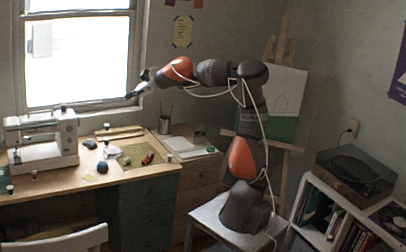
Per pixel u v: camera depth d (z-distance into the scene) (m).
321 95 2.451
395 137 1.956
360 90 2.147
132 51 2.279
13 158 1.768
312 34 2.423
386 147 2.026
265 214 1.766
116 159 2.047
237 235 1.776
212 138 2.852
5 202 1.586
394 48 1.858
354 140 2.249
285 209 2.928
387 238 1.600
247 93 1.596
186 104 2.578
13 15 1.778
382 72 1.972
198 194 2.326
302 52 2.541
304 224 2.227
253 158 1.641
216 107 2.728
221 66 1.686
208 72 1.698
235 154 1.660
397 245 1.543
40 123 1.748
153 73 2.333
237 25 2.479
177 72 1.781
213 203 1.997
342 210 2.090
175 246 2.509
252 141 1.640
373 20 1.949
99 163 1.907
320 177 2.022
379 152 2.078
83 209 2.543
